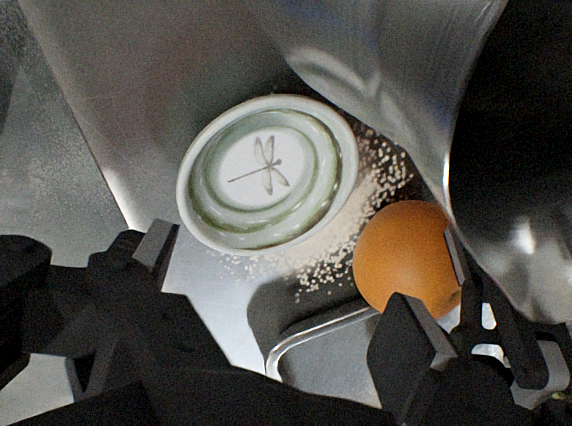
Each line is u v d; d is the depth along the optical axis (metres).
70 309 0.118
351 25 0.138
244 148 0.314
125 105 0.296
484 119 0.199
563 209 0.162
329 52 0.153
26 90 1.172
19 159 1.267
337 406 0.098
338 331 0.453
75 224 1.410
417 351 0.138
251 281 0.398
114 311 0.101
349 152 0.313
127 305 0.096
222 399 0.074
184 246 0.365
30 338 0.118
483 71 0.219
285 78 0.304
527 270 0.154
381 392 0.152
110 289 0.111
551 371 0.251
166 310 0.098
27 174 1.295
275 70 0.300
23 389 1.768
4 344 0.117
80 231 1.427
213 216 0.335
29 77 1.156
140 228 0.349
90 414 0.078
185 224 0.321
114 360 0.102
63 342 0.120
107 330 0.104
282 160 0.324
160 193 0.335
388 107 0.138
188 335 0.092
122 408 0.081
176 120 0.307
